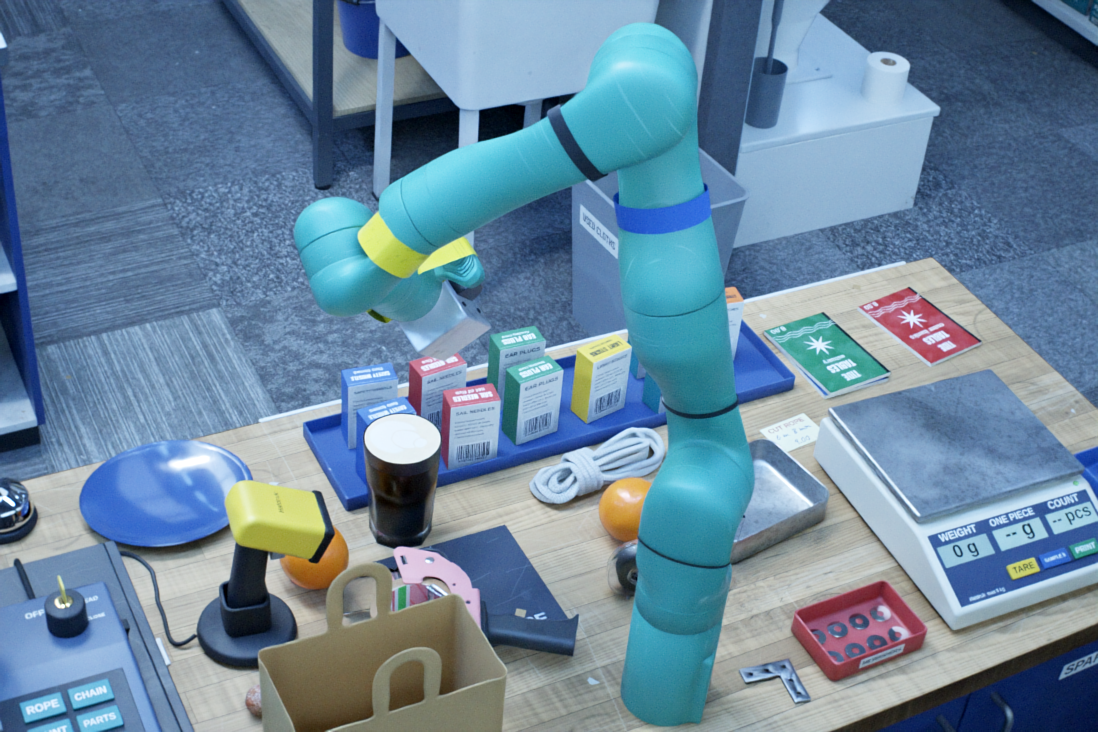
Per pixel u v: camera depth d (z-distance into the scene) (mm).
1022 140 4718
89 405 3463
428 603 1580
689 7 3737
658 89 1320
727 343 1499
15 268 3029
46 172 4158
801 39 4187
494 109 4583
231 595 1736
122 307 3739
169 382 3545
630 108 1329
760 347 2257
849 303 2378
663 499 1556
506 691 1758
